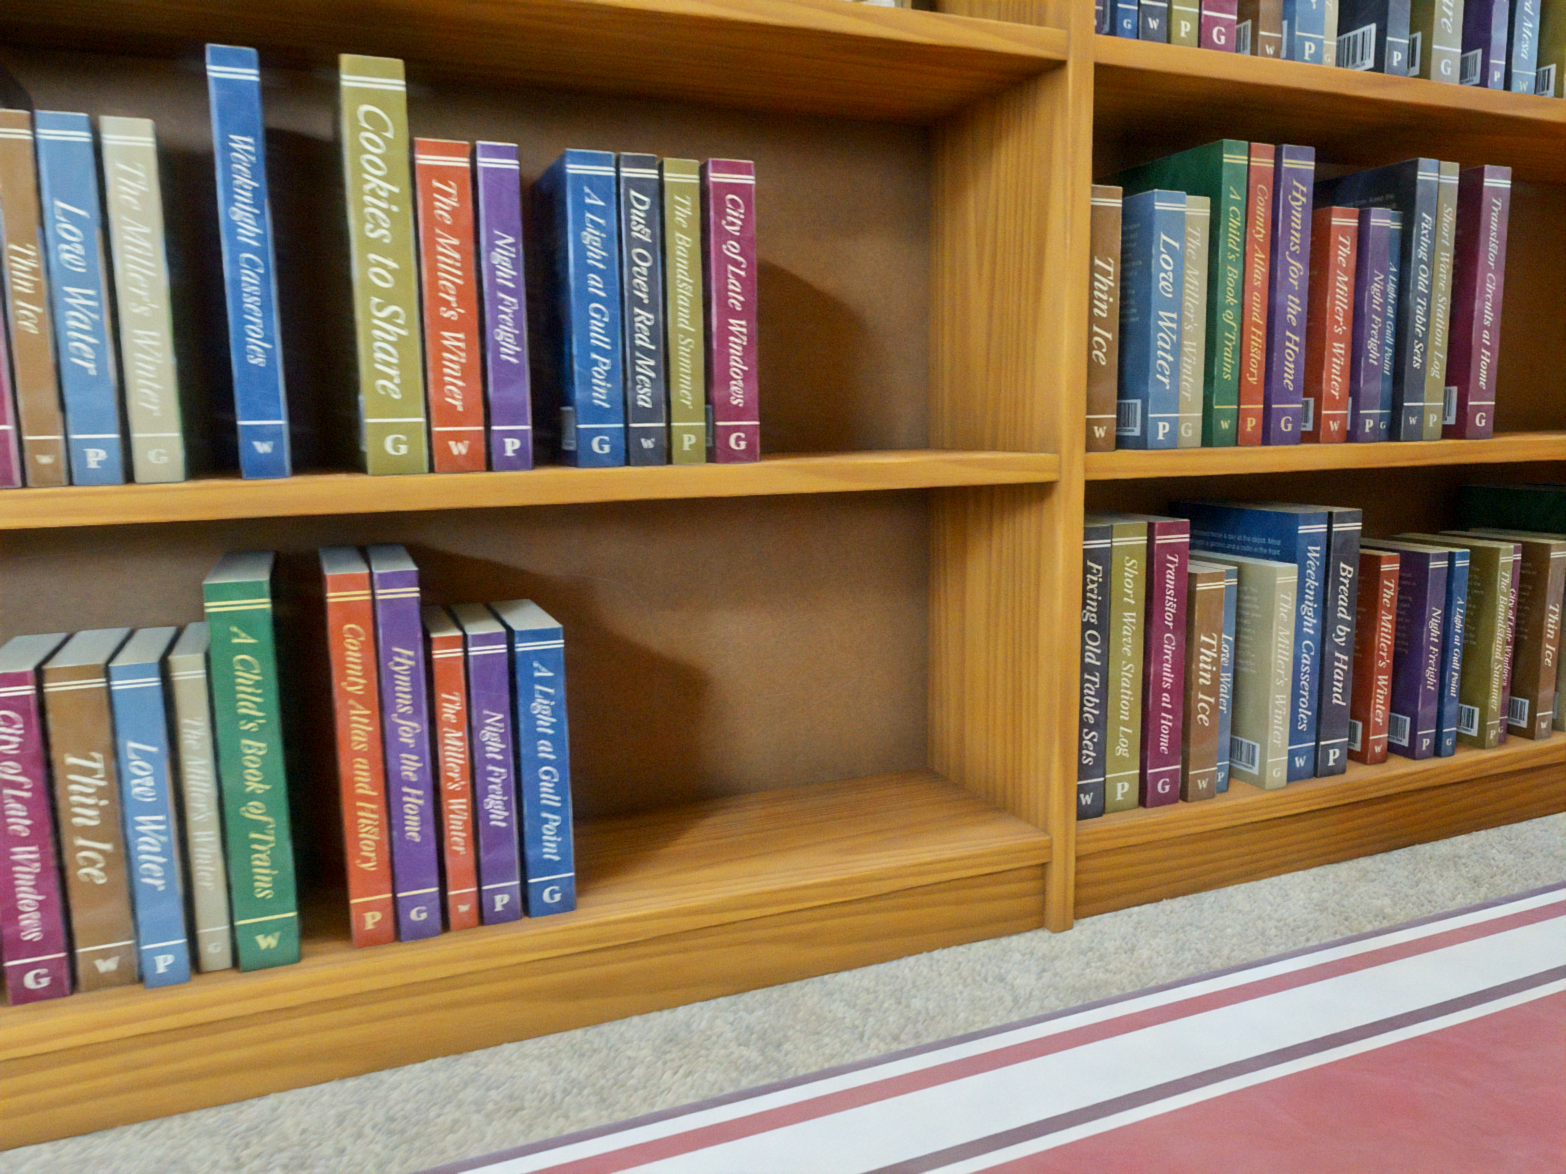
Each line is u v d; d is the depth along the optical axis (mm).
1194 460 778
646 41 652
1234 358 802
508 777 645
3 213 519
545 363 703
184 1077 592
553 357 680
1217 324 792
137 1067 583
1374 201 877
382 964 615
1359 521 866
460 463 612
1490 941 753
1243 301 802
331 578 595
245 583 575
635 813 834
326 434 728
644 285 636
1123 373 793
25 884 563
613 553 810
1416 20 841
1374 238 834
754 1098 594
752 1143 558
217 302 695
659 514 819
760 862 740
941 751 910
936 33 664
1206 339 802
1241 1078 602
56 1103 571
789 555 862
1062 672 756
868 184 846
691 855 753
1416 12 840
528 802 651
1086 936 781
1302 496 1049
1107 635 791
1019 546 787
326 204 710
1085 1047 635
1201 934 778
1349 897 836
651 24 624
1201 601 815
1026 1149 548
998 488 806
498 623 654
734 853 755
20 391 530
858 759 908
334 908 679
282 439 580
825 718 892
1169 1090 593
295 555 731
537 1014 661
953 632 879
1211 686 829
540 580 793
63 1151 565
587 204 619
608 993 676
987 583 829
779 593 863
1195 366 796
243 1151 565
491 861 648
